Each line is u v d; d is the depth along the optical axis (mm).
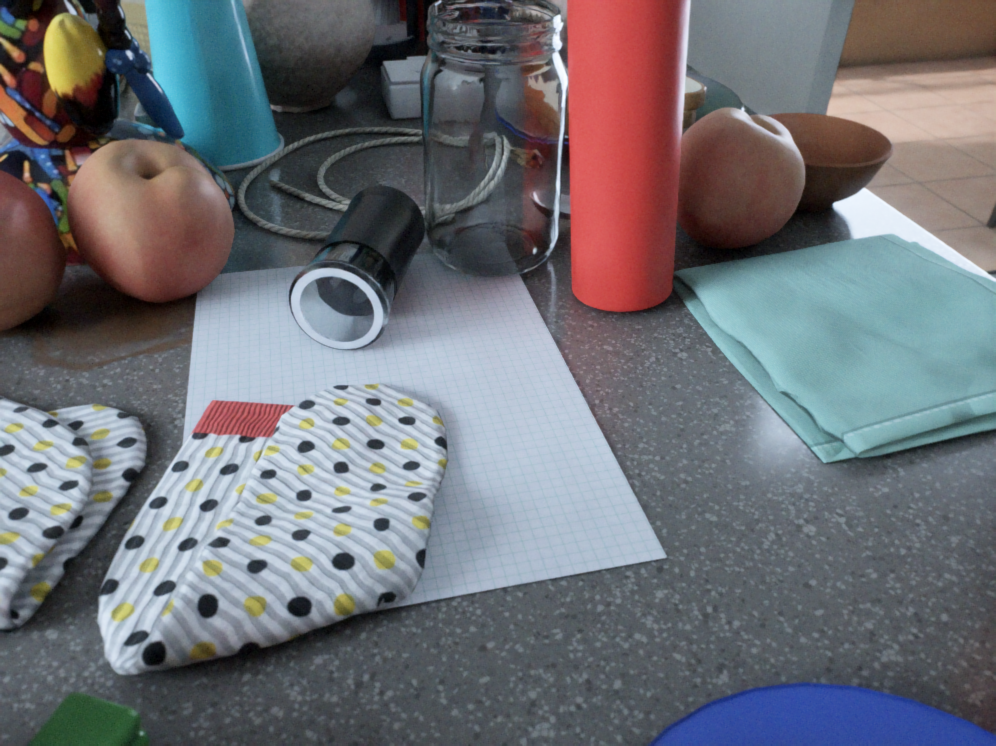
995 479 349
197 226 417
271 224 518
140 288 424
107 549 312
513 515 327
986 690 270
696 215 478
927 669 276
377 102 717
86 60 435
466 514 327
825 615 292
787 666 276
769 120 486
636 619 289
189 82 563
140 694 264
